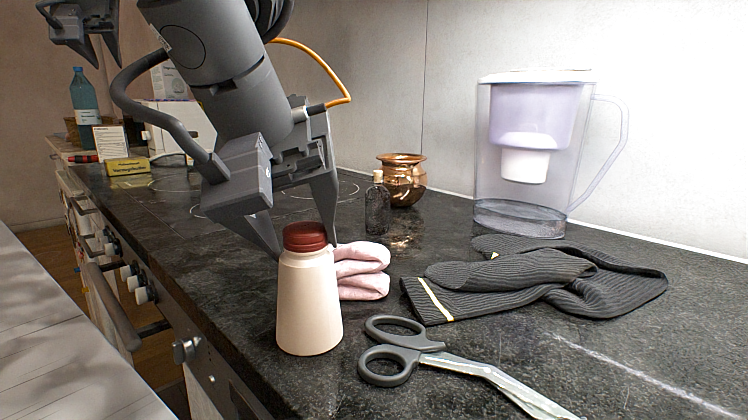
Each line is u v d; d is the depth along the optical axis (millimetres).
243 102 248
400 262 514
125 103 191
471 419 268
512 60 704
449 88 814
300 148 268
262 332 362
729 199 524
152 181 950
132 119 1607
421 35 839
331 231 316
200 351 493
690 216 559
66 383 259
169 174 1032
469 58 766
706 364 325
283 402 283
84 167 1112
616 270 479
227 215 211
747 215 514
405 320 370
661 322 385
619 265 473
